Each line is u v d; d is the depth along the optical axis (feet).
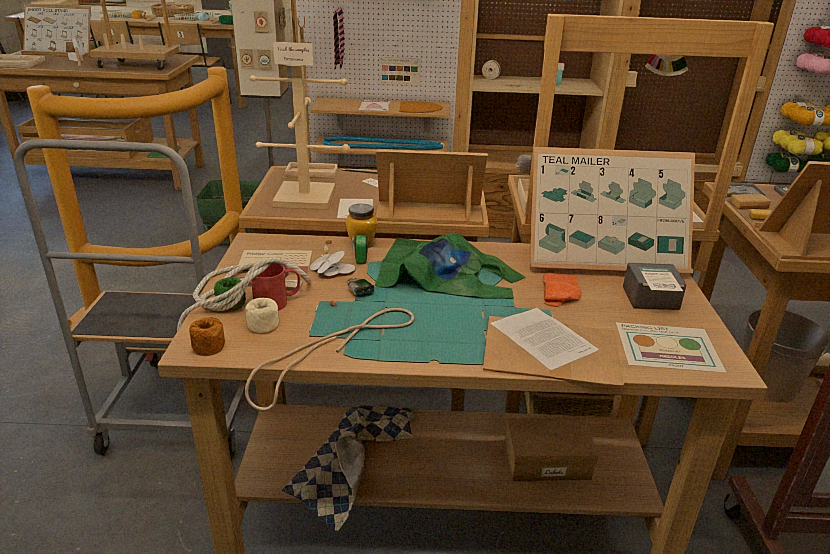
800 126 11.803
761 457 7.923
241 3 11.689
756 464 7.819
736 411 7.074
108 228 12.792
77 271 9.421
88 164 14.341
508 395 7.724
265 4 11.689
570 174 5.892
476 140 13.451
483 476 6.263
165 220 13.190
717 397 4.618
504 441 6.638
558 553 6.648
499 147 13.448
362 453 6.380
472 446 6.607
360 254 5.879
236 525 5.697
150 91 13.529
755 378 4.655
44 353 9.261
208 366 4.582
